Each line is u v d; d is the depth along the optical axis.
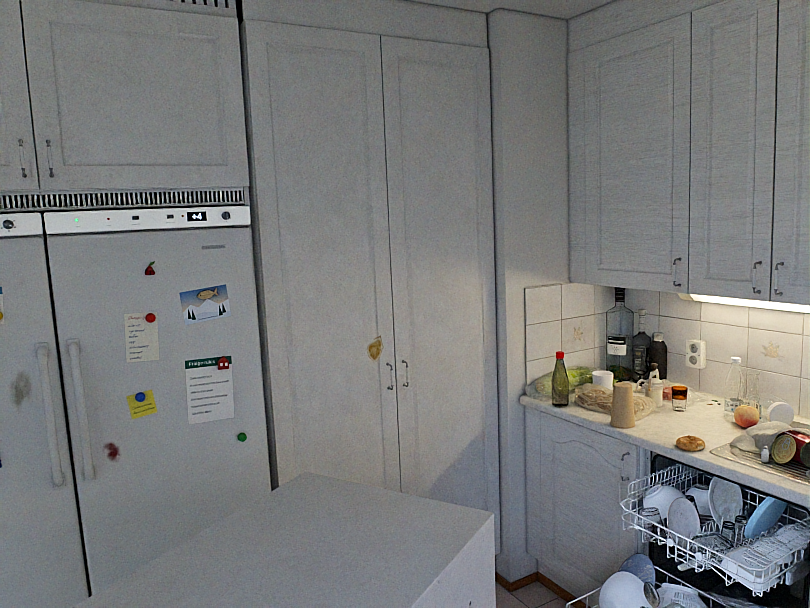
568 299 2.732
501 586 2.778
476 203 2.514
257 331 2.051
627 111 2.359
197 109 1.936
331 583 1.282
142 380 1.879
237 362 2.023
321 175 2.166
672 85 2.182
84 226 1.757
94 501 1.842
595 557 2.381
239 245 1.990
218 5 1.956
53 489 1.782
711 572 2.390
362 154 2.237
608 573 2.329
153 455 1.916
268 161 2.066
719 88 2.026
